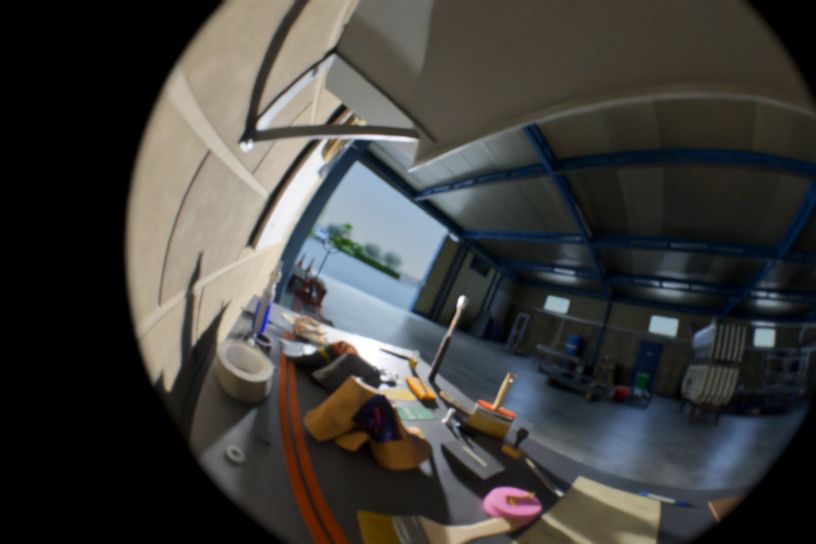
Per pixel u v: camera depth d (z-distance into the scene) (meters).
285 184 0.414
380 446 0.212
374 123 0.333
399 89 0.244
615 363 8.128
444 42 0.162
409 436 0.229
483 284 12.454
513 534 0.100
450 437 0.340
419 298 9.478
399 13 0.128
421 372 0.674
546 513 0.146
